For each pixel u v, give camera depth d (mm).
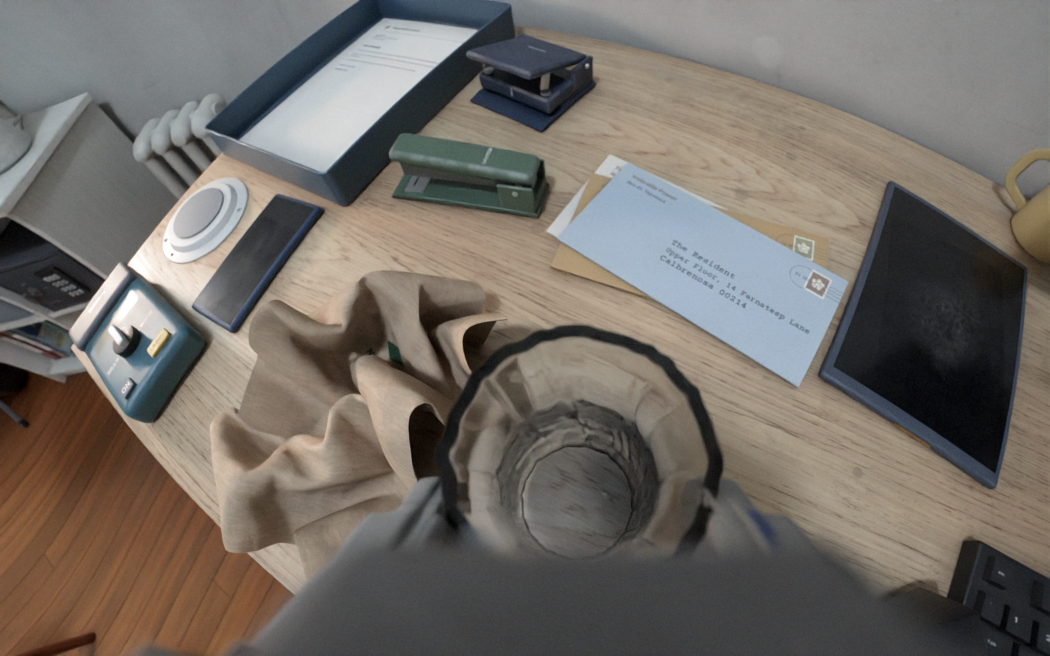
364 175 415
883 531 252
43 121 674
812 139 411
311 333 265
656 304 342
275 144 458
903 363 293
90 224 740
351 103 479
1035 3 260
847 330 309
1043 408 269
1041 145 330
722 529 82
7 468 1106
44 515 1024
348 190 405
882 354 298
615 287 347
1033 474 249
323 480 255
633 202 377
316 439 272
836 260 346
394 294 283
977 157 384
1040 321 301
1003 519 240
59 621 885
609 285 348
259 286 374
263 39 768
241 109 473
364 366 254
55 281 764
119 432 1136
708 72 468
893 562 242
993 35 287
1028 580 206
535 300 352
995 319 298
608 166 402
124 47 673
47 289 790
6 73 659
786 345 308
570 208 383
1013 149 350
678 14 453
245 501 238
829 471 275
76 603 904
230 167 472
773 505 270
